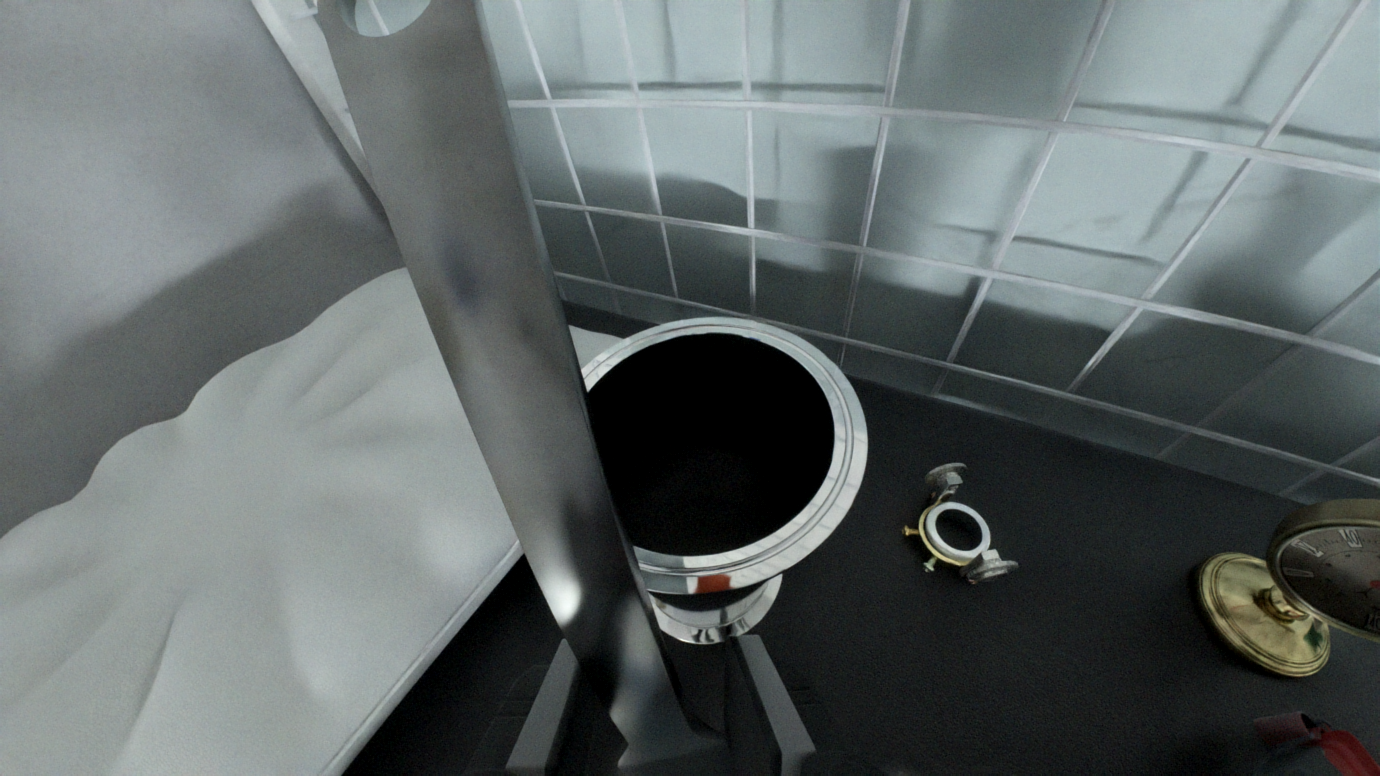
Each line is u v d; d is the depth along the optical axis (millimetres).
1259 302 277
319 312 645
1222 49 203
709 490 255
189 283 497
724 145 386
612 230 535
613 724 198
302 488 202
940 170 321
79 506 200
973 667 197
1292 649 170
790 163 371
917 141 314
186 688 144
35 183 356
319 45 442
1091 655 194
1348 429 299
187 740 137
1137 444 411
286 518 190
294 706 156
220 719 143
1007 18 240
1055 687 188
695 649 217
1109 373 373
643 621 72
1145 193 268
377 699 172
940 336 431
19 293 368
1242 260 265
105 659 147
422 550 193
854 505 257
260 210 541
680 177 433
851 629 215
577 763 66
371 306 313
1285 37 186
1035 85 257
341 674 163
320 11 69
